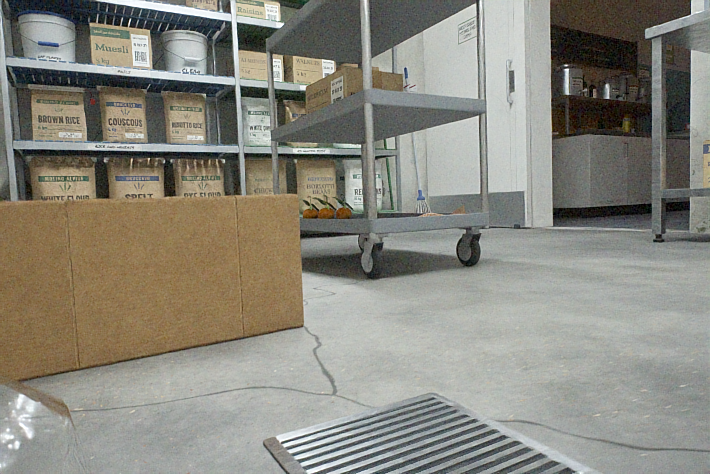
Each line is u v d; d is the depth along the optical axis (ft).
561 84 15.459
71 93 8.707
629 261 5.059
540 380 1.883
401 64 13.452
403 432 1.475
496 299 3.426
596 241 7.352
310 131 5.673
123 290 2.315
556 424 1.515
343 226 4.785
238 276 2.627
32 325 2.119
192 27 10.002
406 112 4.717
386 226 4.400
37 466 1.388
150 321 2.387
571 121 17.065
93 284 2.244
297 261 2.821
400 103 4.422
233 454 1.411
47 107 8.380
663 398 1.674
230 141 11.211
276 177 6.390
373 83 5.445
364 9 4.223
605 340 2.363
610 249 6.220
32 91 8.417
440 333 2.607
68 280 2.189
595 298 3.327
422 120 5.220
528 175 10.882
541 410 1.618
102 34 8.606
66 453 1.457
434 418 1.576
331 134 5.983
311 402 1.761
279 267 2.759
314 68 10.690
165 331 2.428
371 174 4.319
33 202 2.117
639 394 1.715
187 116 9.502
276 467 1.331
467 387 1.842
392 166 13.439
